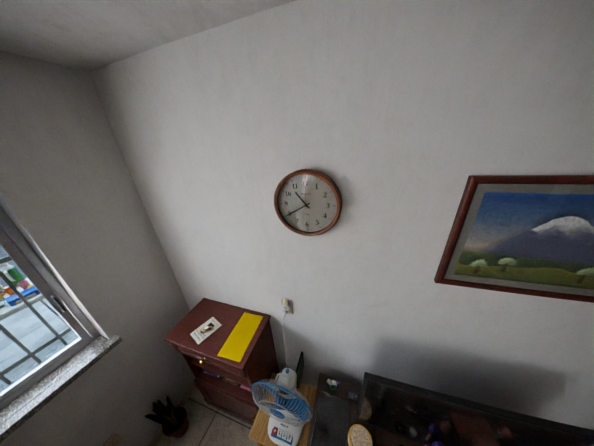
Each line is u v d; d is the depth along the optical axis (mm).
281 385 911
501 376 803
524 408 840
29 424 697
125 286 1018
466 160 529
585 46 379
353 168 636
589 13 359
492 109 468
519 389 803
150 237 1133
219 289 1201
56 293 815
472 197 548
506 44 415
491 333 731
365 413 842
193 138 786
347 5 473
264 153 714
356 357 1058
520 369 758
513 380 792
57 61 703
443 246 649
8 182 635
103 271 920
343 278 846
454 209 591
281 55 564
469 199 548
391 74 503
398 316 840
